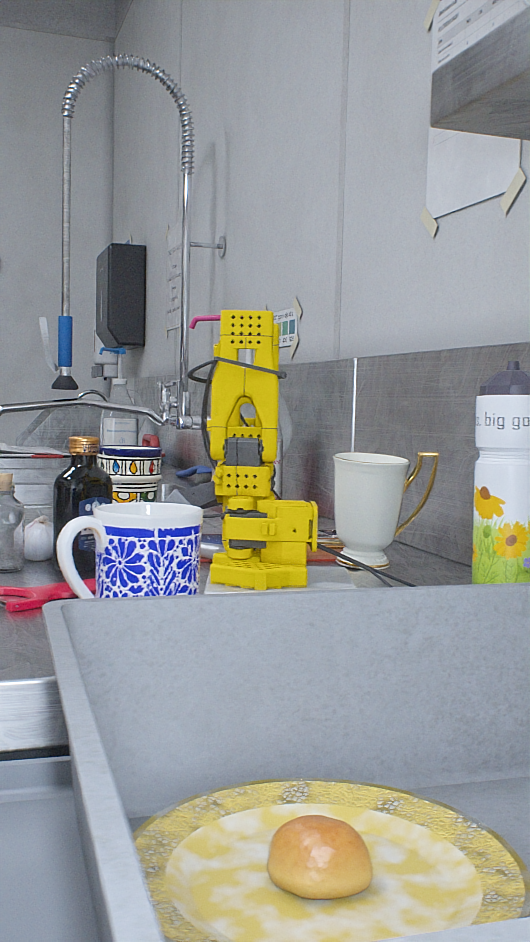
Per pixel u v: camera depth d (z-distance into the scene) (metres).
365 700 0.592
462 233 1.147
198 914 0.426
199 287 2.408
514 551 0.781
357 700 0.590
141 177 3.175
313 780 0.554
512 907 0.419
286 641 0.577
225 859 0.481
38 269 3.710
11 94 3.622
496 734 0.619
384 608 0.596
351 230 1.472
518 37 0.479
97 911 0.408
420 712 0.603
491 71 0.504
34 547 0.992
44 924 0.436
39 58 3.643
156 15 2.929
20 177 3.659
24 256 3.689
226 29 2.160
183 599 0.559
